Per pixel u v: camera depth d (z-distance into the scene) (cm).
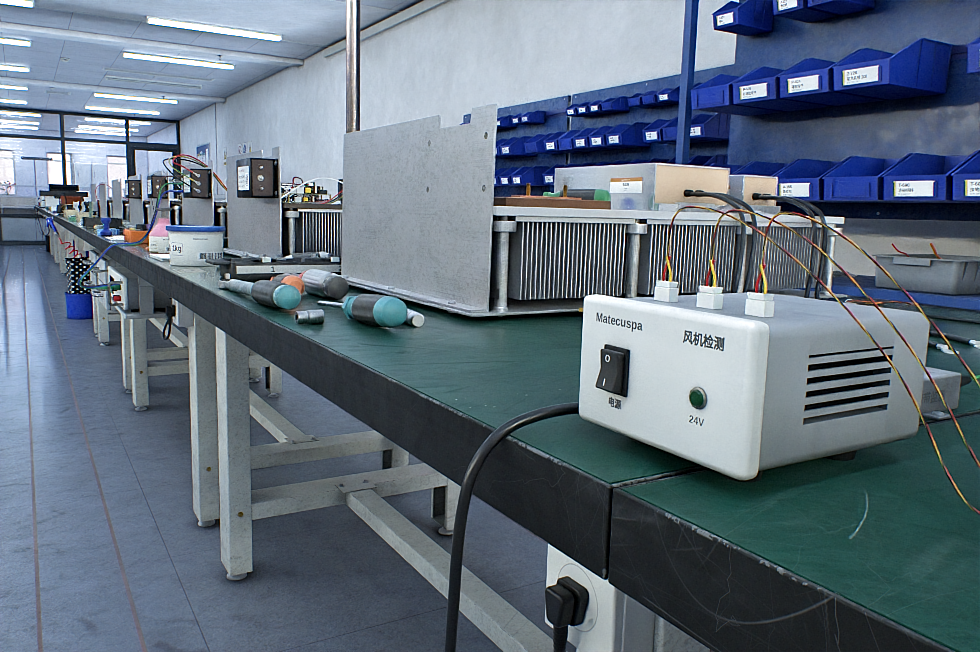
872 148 280.9
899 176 238.2
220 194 1359.5
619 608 55.4
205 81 1122.6
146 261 159.8
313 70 906.0
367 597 184.2
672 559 31.0
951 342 78.4
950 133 257.2
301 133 956.0
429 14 648.7
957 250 291.7
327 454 235.6
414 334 74.3
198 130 1495.4
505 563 204.0
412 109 685.6
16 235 1542.1
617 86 448.0
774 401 32.9
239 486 185.3
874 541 29.0
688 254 99.4
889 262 255.1
